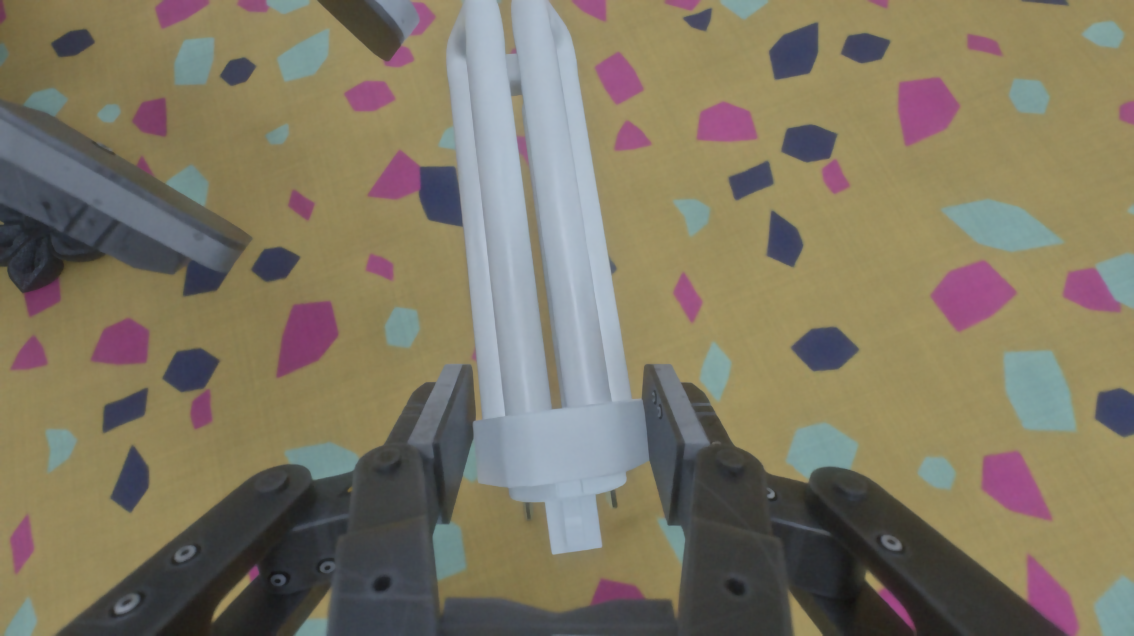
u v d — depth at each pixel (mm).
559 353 117
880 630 76
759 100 262
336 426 235
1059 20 259
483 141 126
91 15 319
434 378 237
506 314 116
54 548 232
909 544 69
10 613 226
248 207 272
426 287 250
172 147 287
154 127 291
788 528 79
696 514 74
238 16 309
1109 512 199
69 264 272
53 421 248
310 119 284
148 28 312
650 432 119
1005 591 62
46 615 224
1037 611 59
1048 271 226
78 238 79
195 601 62
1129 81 247
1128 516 199
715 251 242
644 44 277
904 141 249
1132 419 207
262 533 72
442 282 250
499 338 117
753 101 262
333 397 239
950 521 203
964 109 250
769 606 55
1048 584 195
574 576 210
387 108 281
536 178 127
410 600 56
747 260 239
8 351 261
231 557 67
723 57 271
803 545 79
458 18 143
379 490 80
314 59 295
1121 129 241
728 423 220
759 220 244
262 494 78
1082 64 251
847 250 236
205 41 305
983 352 219
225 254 86
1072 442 207
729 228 244
